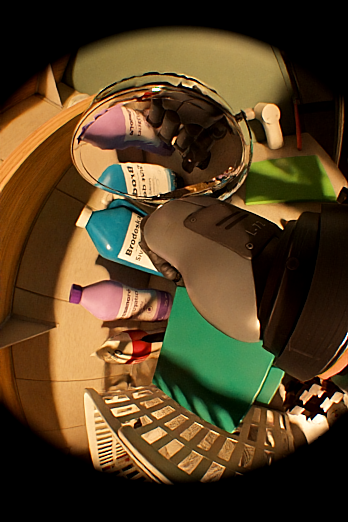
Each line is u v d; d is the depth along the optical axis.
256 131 0.288
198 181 0.151
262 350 0.083
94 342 0.274
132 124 0.061
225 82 0.158
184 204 0.081
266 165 0.273
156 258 0.141
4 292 0.102
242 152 0.085
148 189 0.173
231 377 0.087
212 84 0.174
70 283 0.252
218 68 0.120
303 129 0.350
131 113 0.051
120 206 0.263
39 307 0.184
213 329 0.121
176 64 0.123
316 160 0.171
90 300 0.192
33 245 0.186
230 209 0.066
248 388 0.073
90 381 0.229
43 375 0.138
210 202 0.079
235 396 0.075
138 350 0.211
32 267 0.183
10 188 0.061
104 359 0.201
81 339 0.249
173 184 0.162
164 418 0.097
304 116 0.274
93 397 0.094
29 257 0.178
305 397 0.057
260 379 0.071
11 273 0.127
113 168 0.114
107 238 0.210
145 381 0.291
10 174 0.052
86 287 0.199
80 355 0.234
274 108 0.156
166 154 0.103
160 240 0.071
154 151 0.097
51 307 0.207
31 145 0.061
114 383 0.284
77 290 0.180
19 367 0.098
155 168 0.126
